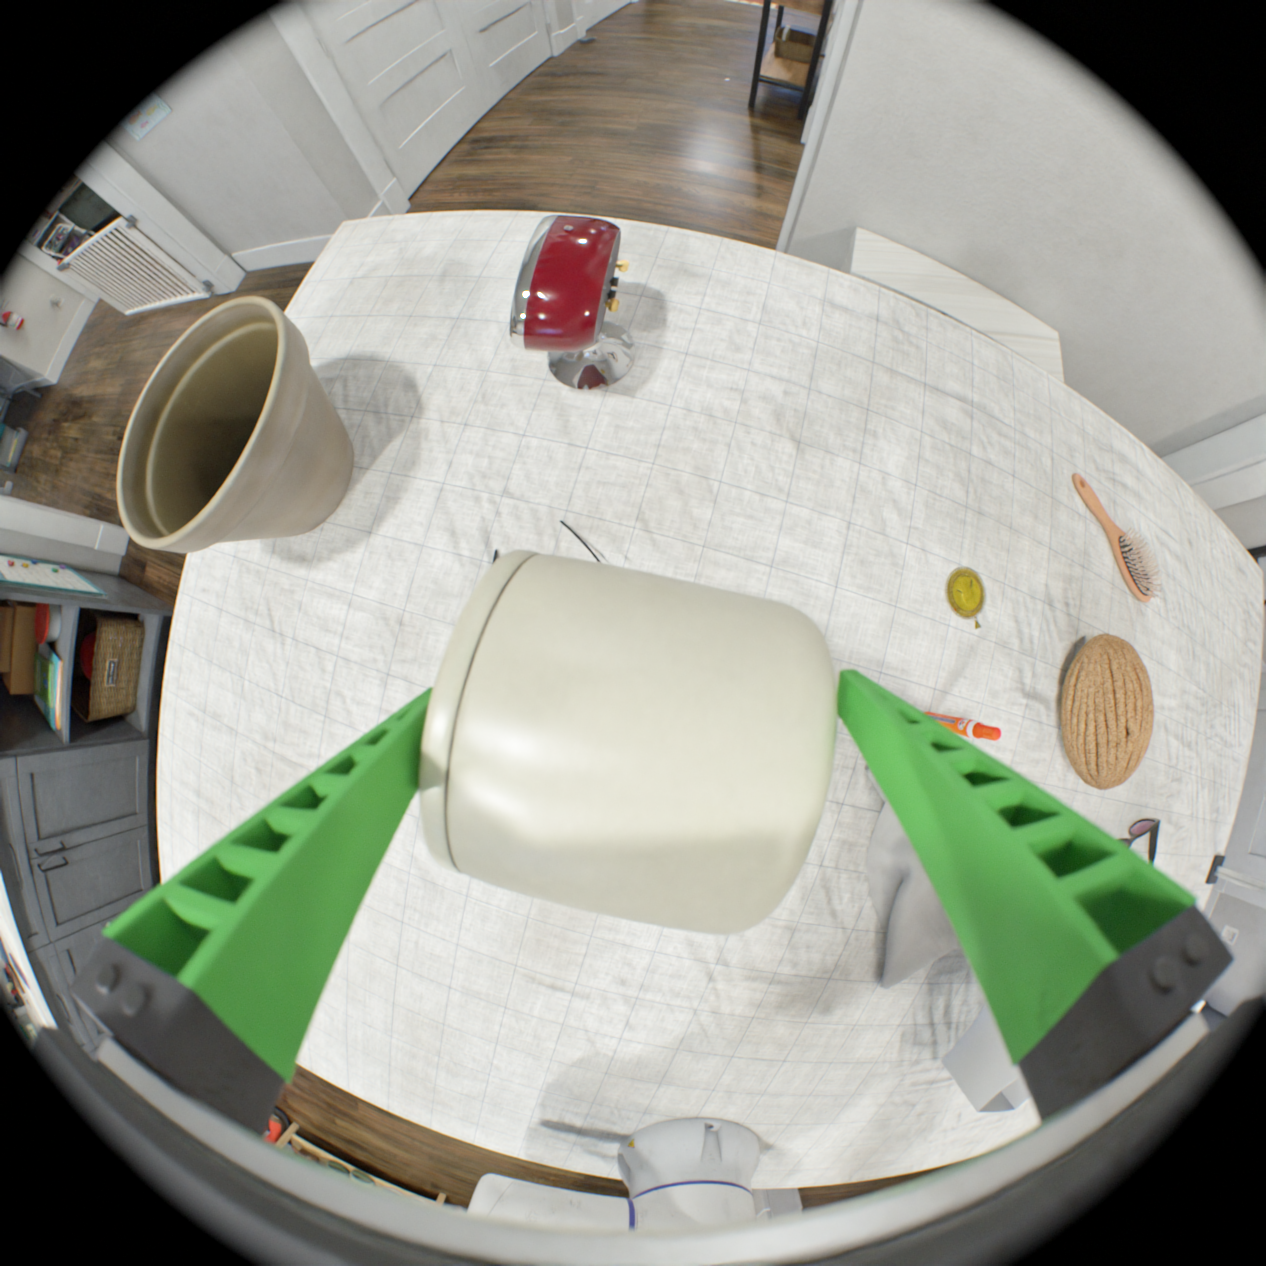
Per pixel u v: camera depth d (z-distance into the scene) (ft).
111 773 3.354
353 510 1.680
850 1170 1.508
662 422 1.653
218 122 1.561
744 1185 1.204
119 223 2.002
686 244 1.676
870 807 1.591
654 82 4.415
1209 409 1.527
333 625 1.669
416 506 1.671
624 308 1.673
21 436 4.558
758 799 0.301
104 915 2.932
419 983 1.618
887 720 0.293
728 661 0.332
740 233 4.260
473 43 3.028
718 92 4.375
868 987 1.563
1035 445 1.606
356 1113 4.081
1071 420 1.602
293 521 1.445
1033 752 1.571
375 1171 4.032
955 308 2.054
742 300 1.660
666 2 4.596
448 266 1.707
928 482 1.618
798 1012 1.570
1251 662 1.501
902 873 1.564
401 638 1.658
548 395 1.669
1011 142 0.987
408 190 4.279
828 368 1.642
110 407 4.552
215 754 1.674
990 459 1.612
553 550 1.650
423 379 1.689
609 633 0.336
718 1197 1.100
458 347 1.689
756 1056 1.567
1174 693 1.540
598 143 4.371
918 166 1.468
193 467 1.331
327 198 3.292
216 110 1.370
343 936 0.205
